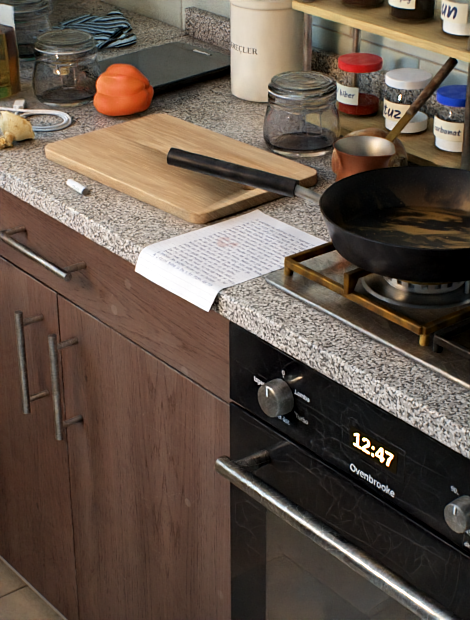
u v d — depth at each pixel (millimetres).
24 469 2217
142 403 1841
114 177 1820
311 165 1900
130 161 1873
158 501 1884
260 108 2120
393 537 1435
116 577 2059
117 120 2074
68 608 2235
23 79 2260
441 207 1618
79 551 2138
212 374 1680
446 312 1484
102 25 2530
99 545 2074
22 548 2318
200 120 2072
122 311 1813
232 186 1789
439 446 1334
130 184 1797
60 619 2426
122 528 1996
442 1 1818
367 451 1427
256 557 1666
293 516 1467
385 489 1422
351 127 1991
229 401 1667
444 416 1305
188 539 1847
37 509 2221
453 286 1516
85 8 2666
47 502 2182
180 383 1747
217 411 1695
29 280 2007
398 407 1351
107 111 2071
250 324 1515
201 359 1690
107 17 2555
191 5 2489
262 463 1570
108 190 1822
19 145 1978
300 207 1766
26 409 2045
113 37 2461
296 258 1565
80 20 2572
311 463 1516
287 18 2089
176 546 1880
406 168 1618
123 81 2038
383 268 1447
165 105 2136
